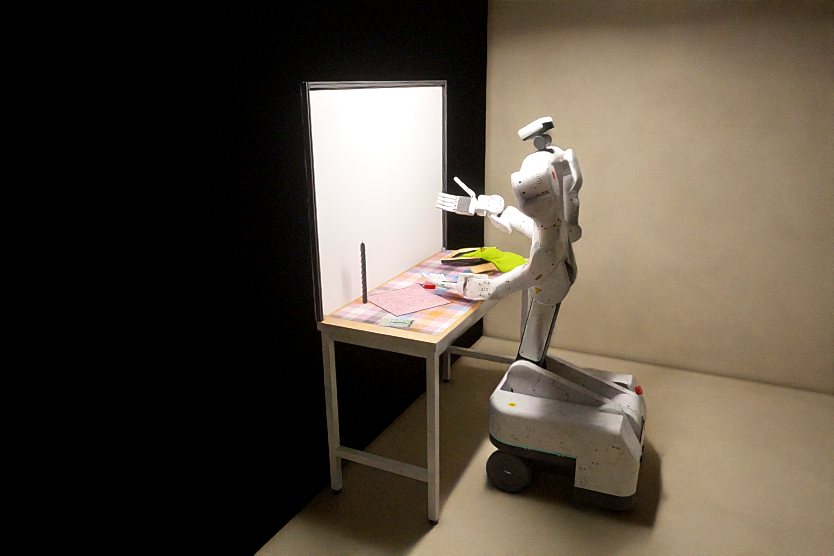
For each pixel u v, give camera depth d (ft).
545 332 8.242
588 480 7.835
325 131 7.426
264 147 6.687
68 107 4.676
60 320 4.826
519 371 8.397
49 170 4.604
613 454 7.613
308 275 7.674
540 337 8.289
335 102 7.538
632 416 7.949
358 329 7.470
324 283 7.785
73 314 4.919
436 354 7.166
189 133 5.750
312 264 7.514
